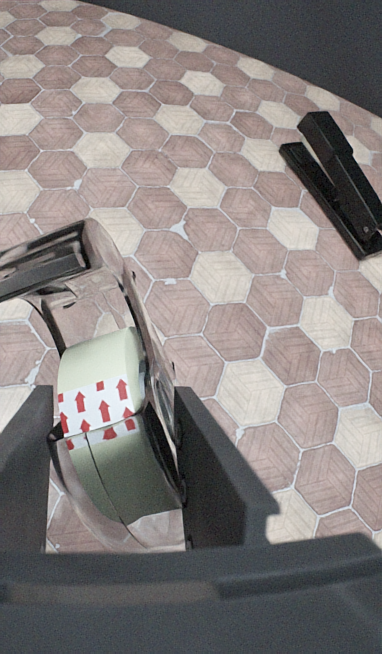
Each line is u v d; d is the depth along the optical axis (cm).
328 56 44.7
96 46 42.1
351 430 28.8
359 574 5.1
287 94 45.6
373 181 42.0
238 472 6.7
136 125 37.3
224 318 30.4
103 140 35.5
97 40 42.7
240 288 31.9
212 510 7.5
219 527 7.0
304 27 42.7
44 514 9.9
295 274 33.7
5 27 41.0
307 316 32.2
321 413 28.9
